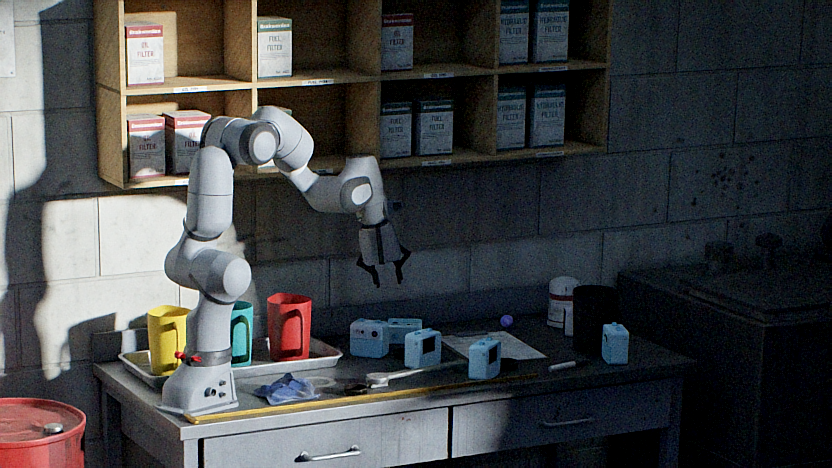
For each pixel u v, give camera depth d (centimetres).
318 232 560.3
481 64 552.4
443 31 557.9
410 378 528.3
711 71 600.8
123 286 540.3
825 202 632.3
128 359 537.1
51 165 522.2
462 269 583.4
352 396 508.5
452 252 580.4
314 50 543.1
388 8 548.9
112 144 514.0
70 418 512.3
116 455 547.5
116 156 512.4
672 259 613.8
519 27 552.3
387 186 565.4
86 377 543.1
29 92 514.2
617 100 589.3
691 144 604.8
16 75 511.6
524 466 612.3
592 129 571.3
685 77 597.1
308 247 560.3
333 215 560.8
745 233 622.6
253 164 489.3
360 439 510.1
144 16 520.3
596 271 603.3
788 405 553.8
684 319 575.7
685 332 576.0
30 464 490.7
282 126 497.1
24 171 519.6
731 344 556.7
